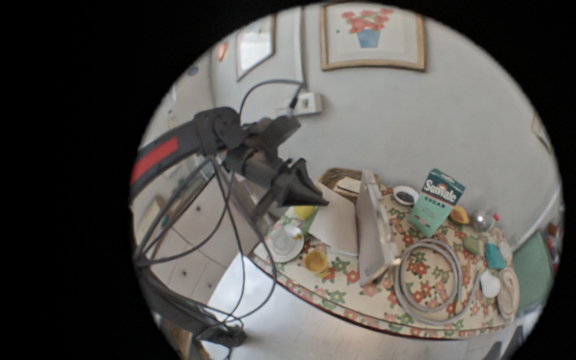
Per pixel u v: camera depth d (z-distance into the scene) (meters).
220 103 0.359
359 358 0.168
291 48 0.136
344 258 0.292
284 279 0.272
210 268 0.551
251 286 0.278
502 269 0.182
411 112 0.255
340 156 0.477
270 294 0.152
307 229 0.298
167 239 0.213
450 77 0.110
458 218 0.347
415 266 0.267
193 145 0.060
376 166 0.448
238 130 0.109
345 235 0.248
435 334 0.161
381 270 0.146
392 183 0.473
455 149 0.265
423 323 0.175
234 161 0.138
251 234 0.937
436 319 0.174
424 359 0.135
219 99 0.328
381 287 0.243
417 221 0.323
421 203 0.287
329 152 0.481
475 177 0.279
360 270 0.261
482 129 0.164
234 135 0.107
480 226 0.280
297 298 0.272
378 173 0.467
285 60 0.184
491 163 0.208
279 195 0.167
